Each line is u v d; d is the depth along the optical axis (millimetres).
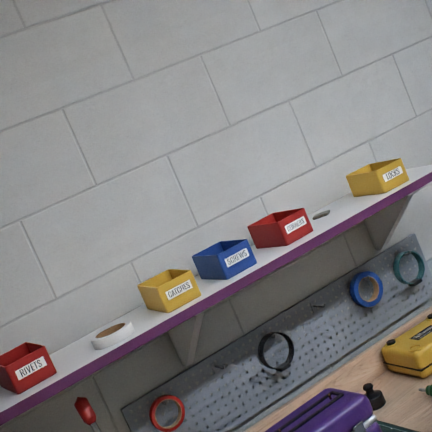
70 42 2048
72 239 2010
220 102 2238
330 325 2331
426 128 2582
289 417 1893
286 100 2341
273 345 2237
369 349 2385
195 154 2189
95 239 2038
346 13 2468
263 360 2173
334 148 2407
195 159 2187
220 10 2261
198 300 1853
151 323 1825
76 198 2023
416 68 2583
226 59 2258
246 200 2252
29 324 1943
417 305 2487
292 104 2349
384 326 2421
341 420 1804
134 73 2124
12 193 1949
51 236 1986
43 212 1981
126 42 2120
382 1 2539
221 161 2224
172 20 2188
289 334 2282
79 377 1694
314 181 2364
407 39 2575
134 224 2090
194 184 2180
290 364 2199
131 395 2049
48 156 1998
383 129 2500
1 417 1614
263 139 2293
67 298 1992
